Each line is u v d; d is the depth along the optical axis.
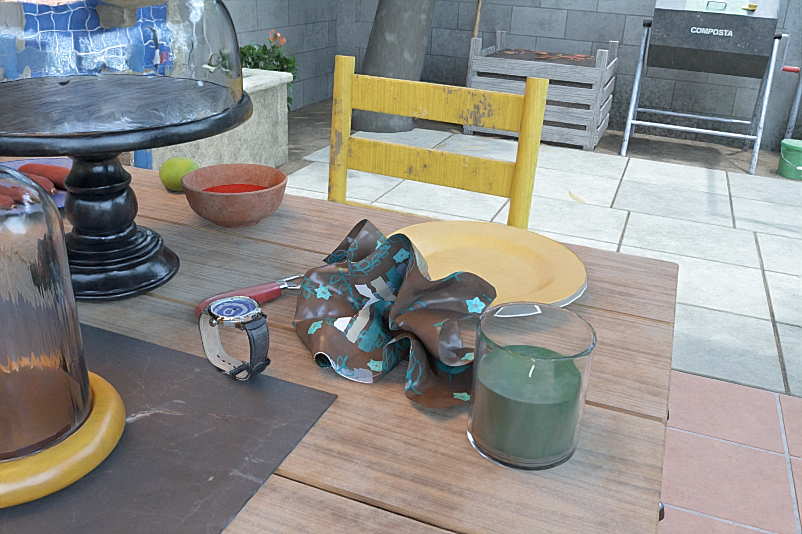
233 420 0.500
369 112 4.567
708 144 4.751
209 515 0.414
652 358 0.612
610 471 0.471
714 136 4.769
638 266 0.800
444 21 5.167
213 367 0.562
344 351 0.574
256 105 3.434
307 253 0.790
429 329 0.537
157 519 0.408
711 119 4.563
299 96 5.156
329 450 0.479
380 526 0.416
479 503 0.438
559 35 4.905
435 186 3.540
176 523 0.406
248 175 0.913
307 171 3.684
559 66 4.269
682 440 1.715
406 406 0.530
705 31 3.965
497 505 0.437
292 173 3.640
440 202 3.312
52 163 1.012
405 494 0.443
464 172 1.185
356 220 0.895
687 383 1.955
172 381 0.541
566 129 4.395
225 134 3.239
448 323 0.594
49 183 0.898
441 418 0.518
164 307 0.657
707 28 3.956
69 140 0.510
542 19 4.907
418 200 3.324
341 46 5.539
